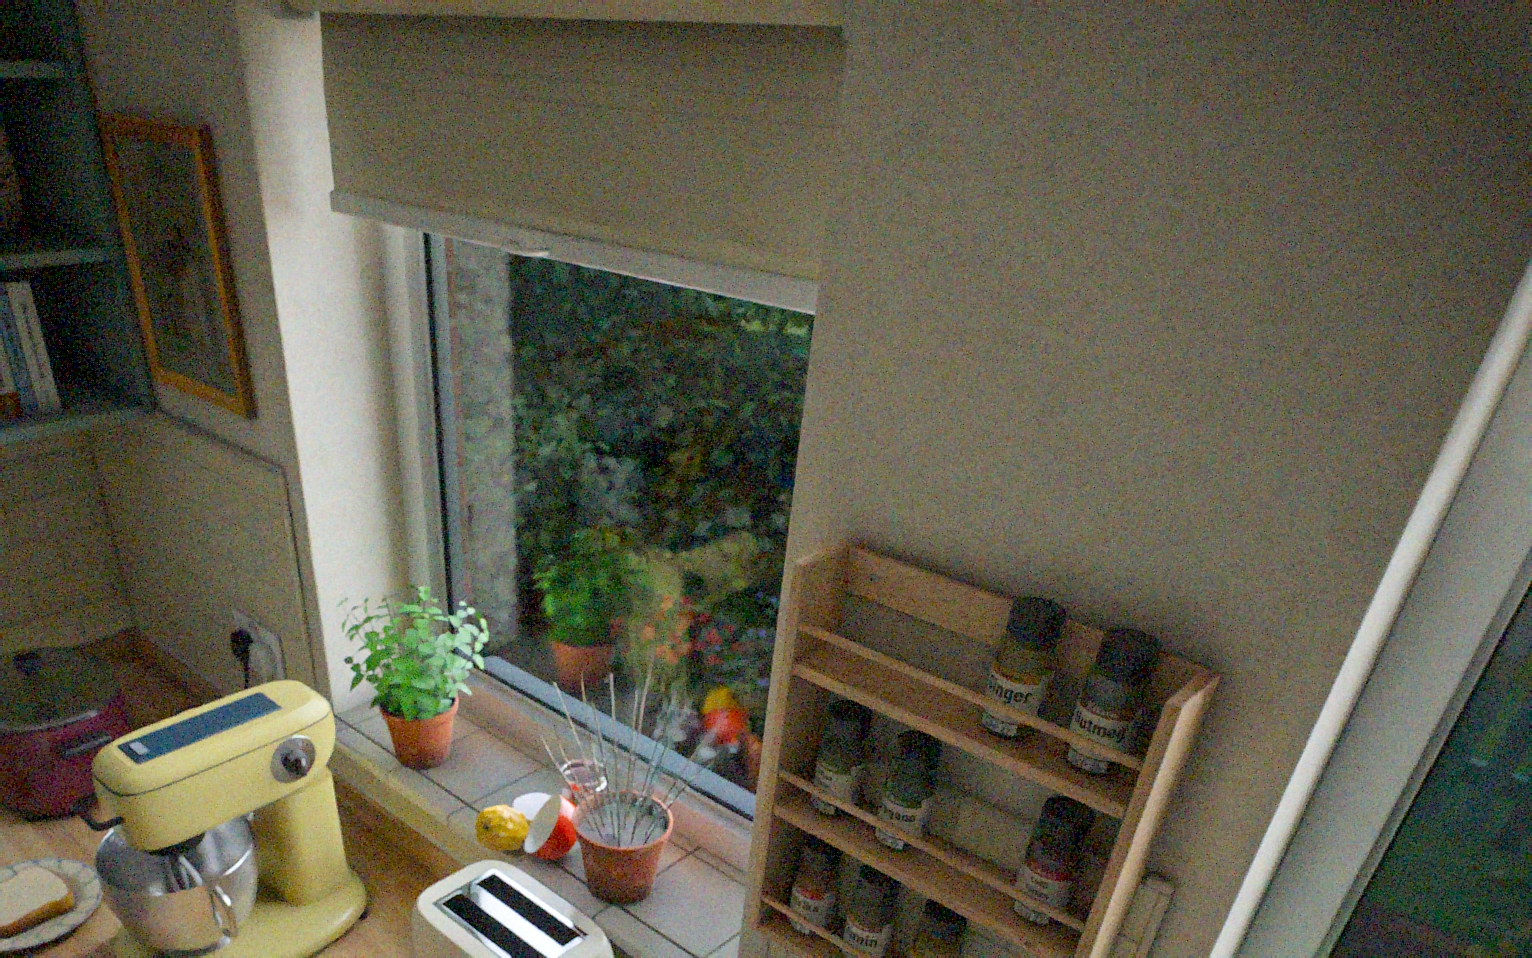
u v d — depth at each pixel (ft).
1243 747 2.528
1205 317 2.243
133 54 4.674
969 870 2.902
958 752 3.092
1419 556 2.507
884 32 2.468
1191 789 2.655
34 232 5.673
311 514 5.203
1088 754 2.578
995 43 2.318
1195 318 2.256
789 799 3.345
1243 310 2.191
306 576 5.418
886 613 3.079
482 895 4.519
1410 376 2.045
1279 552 2.316
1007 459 2.656
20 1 5.032
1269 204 2.093
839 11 2.672
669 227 3.411
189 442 5.684
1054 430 2.549
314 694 4.836
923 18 2.399
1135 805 2.485
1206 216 2.173
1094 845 2.902
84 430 6.593
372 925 5.259
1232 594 2.415
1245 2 2.001
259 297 4.725
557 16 3.297
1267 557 2.336
